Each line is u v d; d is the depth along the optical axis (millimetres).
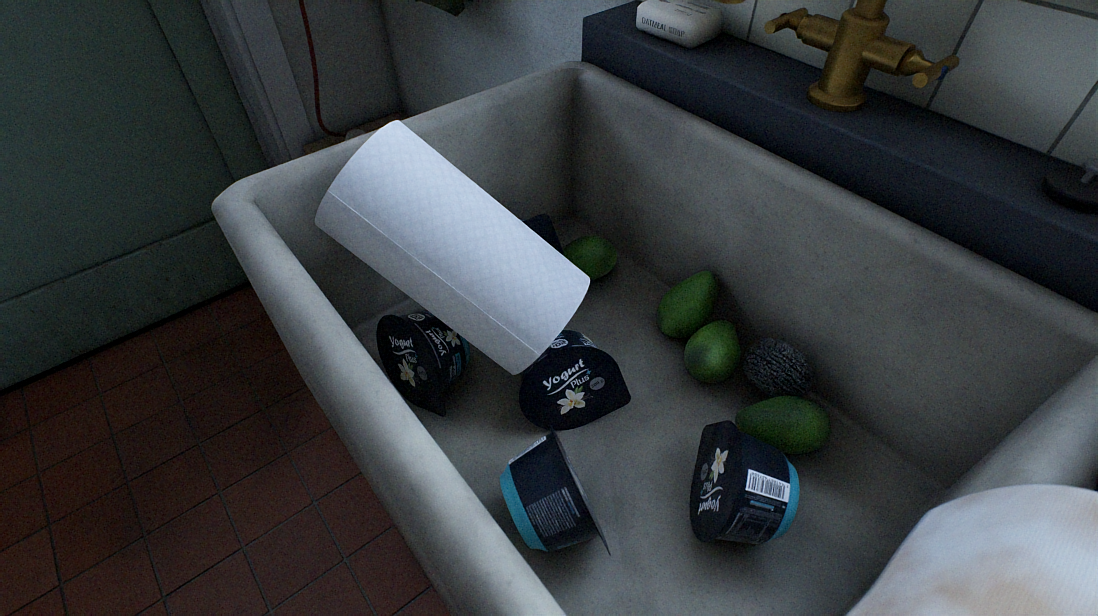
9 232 1256
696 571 496
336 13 1261
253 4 1148
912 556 306
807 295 563
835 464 563
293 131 1344
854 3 524
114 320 1496
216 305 1625
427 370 569
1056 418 352
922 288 467
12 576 1123
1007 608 239
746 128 575
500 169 696
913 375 511
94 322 1467
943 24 478
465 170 662
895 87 530
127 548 1157
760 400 616
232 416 1369
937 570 277
